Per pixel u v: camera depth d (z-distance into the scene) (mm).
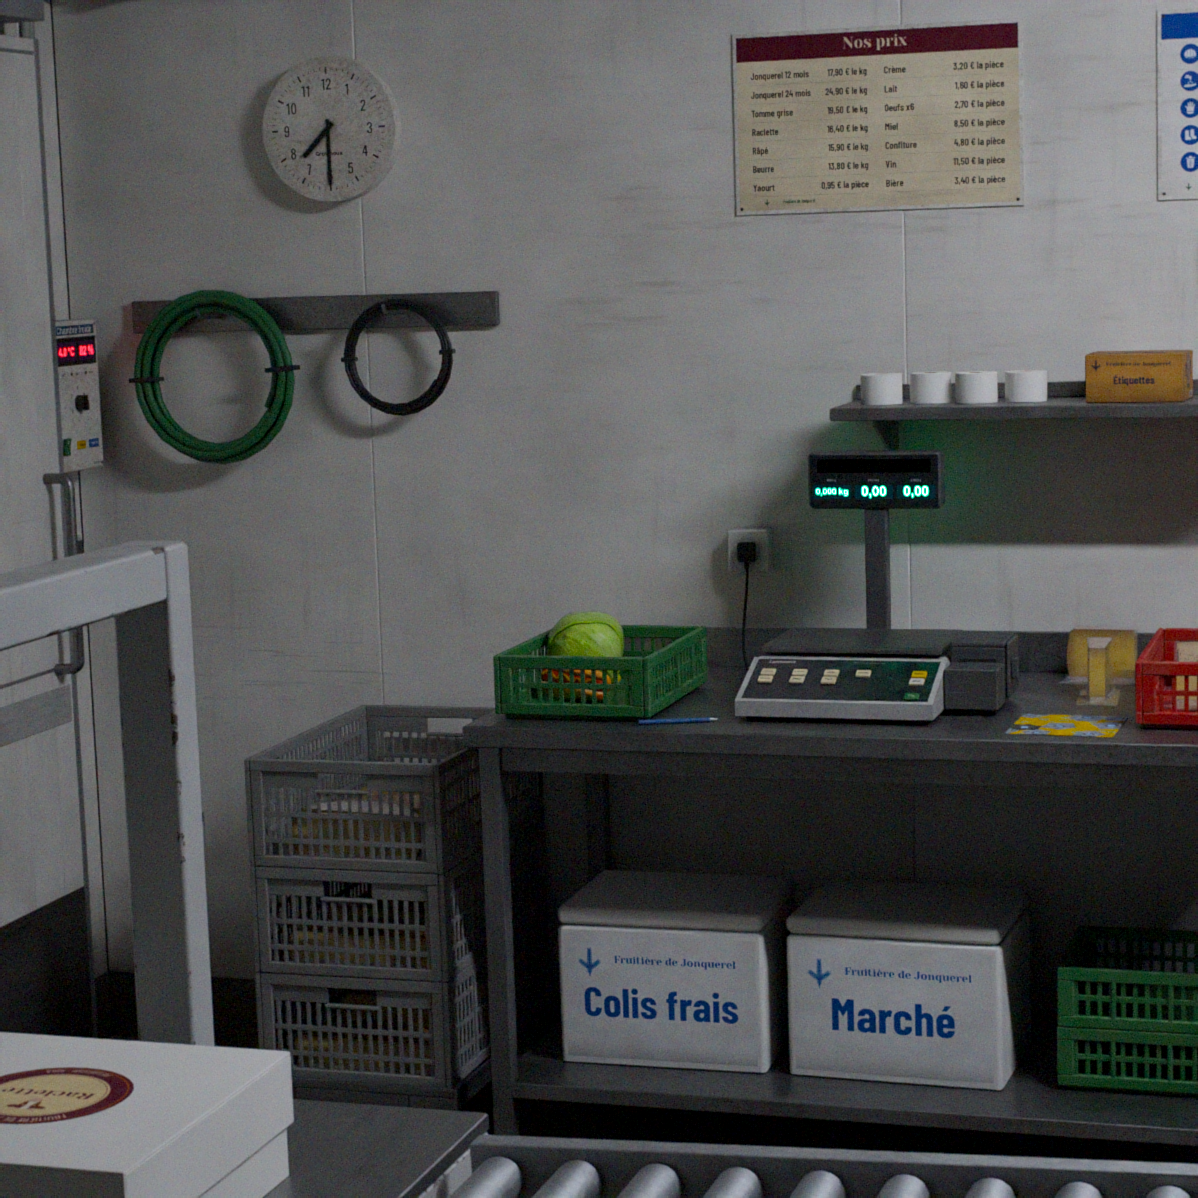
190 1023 2865
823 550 5309
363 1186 2618
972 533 5212
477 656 5567
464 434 5507
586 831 5547
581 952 4967
